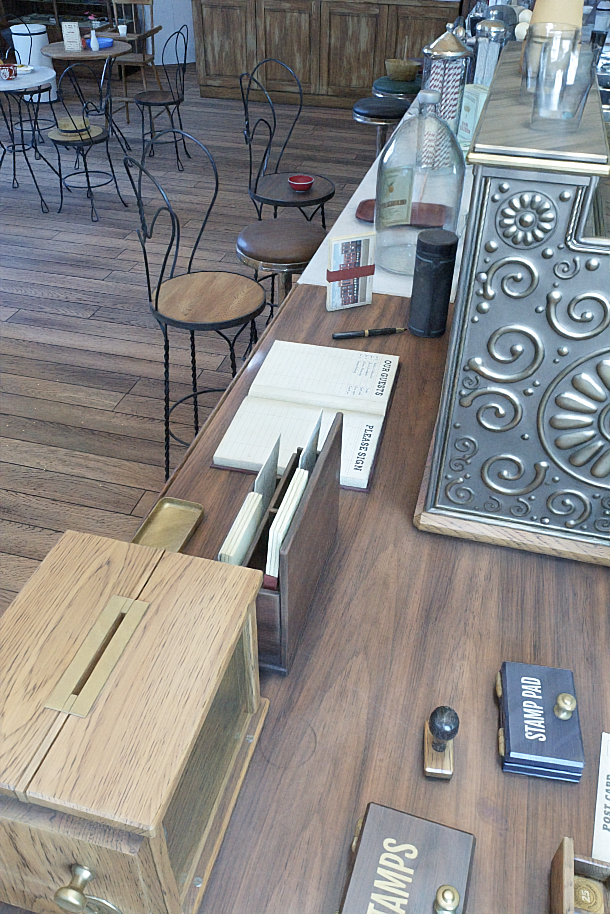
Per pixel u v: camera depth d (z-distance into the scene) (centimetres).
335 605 84.1
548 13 81.0
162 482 265.8
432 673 77.2
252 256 242.7
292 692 75.2
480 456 85.4
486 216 68.7
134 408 301.5
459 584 86.8
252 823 64.9
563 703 69.0
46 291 382.2
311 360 122.3
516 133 67.7
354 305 140.7
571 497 85.5
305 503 70.1
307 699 74.6
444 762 67.8
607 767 69.2
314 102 678.6
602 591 86.3
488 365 78.1
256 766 69.0
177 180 518.3
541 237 68.5
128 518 251.0
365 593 85.5
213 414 113.1
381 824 60.8
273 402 112.9
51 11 784.7
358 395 114.5
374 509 96.7
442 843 59.7
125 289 385.2
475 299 74.0
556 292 71.3
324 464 75.7
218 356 334.2
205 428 110.5
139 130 613.5
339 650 79.3
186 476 101.4
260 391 115.4
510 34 318.8
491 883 61.3
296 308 140.2
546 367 76.5
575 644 80.3
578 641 80.6
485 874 61.8
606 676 77.2
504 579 87.5
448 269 124.4
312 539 76.5
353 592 85.6
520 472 85.2
